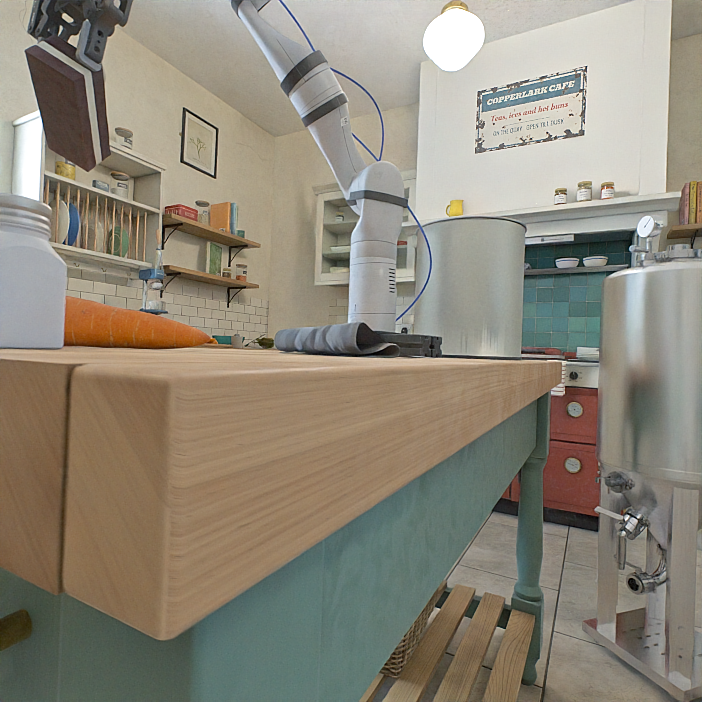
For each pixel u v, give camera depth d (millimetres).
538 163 2696
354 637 308
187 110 3321
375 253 859
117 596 113
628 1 2490
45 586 128
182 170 3322
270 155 4198
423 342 794
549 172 2666
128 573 111
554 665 1352
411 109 3591
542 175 2684
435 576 467
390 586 361
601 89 2547
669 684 1229
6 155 2338
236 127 3798
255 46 2978
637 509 1359
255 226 4044
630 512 1348
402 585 384
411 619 407
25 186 2293
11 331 276
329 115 833
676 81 2760
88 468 120
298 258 4081
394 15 2658
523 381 617
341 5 2597
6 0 2318
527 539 1264
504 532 2363
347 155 895
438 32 1945
